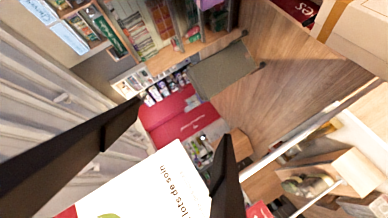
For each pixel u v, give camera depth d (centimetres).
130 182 39.5
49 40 332.5
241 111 409.6
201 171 653.1
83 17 326.1
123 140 456.2
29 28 301.4
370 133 85.1
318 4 47.2
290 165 163.9
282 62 190.8
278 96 235.3
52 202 182.2
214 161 9.4
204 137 616.0
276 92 234.3
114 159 359.6
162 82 584.7
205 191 36.7
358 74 125.4
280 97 232.3
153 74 215.6
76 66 405.0
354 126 90.1
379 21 18.0
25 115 214.1
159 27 177.8
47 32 320.5
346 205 113.5
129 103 9.2
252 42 219.7
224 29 222.1
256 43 213.4
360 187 89.3
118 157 375.4
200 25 199.9
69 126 283.0
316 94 172.1
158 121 635.1
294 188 126.4
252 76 269.2
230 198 6.1
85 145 6.6
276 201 502.2
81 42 335.6
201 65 208.4
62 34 306.7
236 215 5.6
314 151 135.6
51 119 252.9
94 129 6.8
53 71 329.1
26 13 283.6
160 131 659.2
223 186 6.8
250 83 288.5
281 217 434.3
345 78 135.9
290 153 146.3
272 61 205.3
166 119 655.9
